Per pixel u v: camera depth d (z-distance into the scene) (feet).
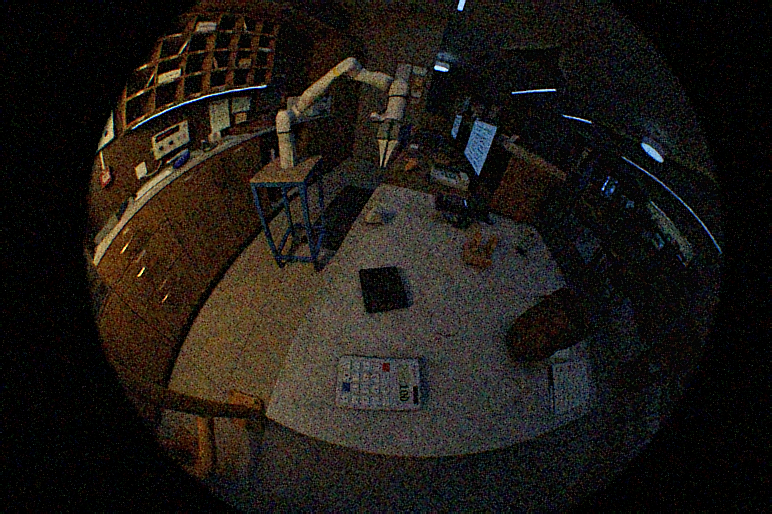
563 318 0.747
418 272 1.578
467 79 16.374
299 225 4.566
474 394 0.871
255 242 4.314
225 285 3.111
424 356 1.051
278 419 0.531
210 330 2.214
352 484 0.988
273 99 4.040
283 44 2.760
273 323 2.960
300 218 5.453
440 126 8.511
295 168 2.838
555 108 12.254
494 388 0.902
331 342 1.001
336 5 2.960
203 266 2.458
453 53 9.487
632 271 5.908
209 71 1.036
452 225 2.195
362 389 0.788
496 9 2.365
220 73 1.431
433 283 1.519
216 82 1.664
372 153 10.168
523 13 1.899
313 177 6.818
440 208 2.101
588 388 0.763
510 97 8.838
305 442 1.460
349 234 1.758
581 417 1.687
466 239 2.066
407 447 0.580
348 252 1.588
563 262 6.634
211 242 2.660
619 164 10.584
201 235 2.331
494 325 1.294
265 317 2.986
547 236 8.072
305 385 0.753
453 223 2.220
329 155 7.525
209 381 1.447
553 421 0.619
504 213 2.731
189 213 1.908
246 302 3.050
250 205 3.797
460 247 1.937
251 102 3.265
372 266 1.530
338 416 0.666
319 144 6.342
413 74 6.822
